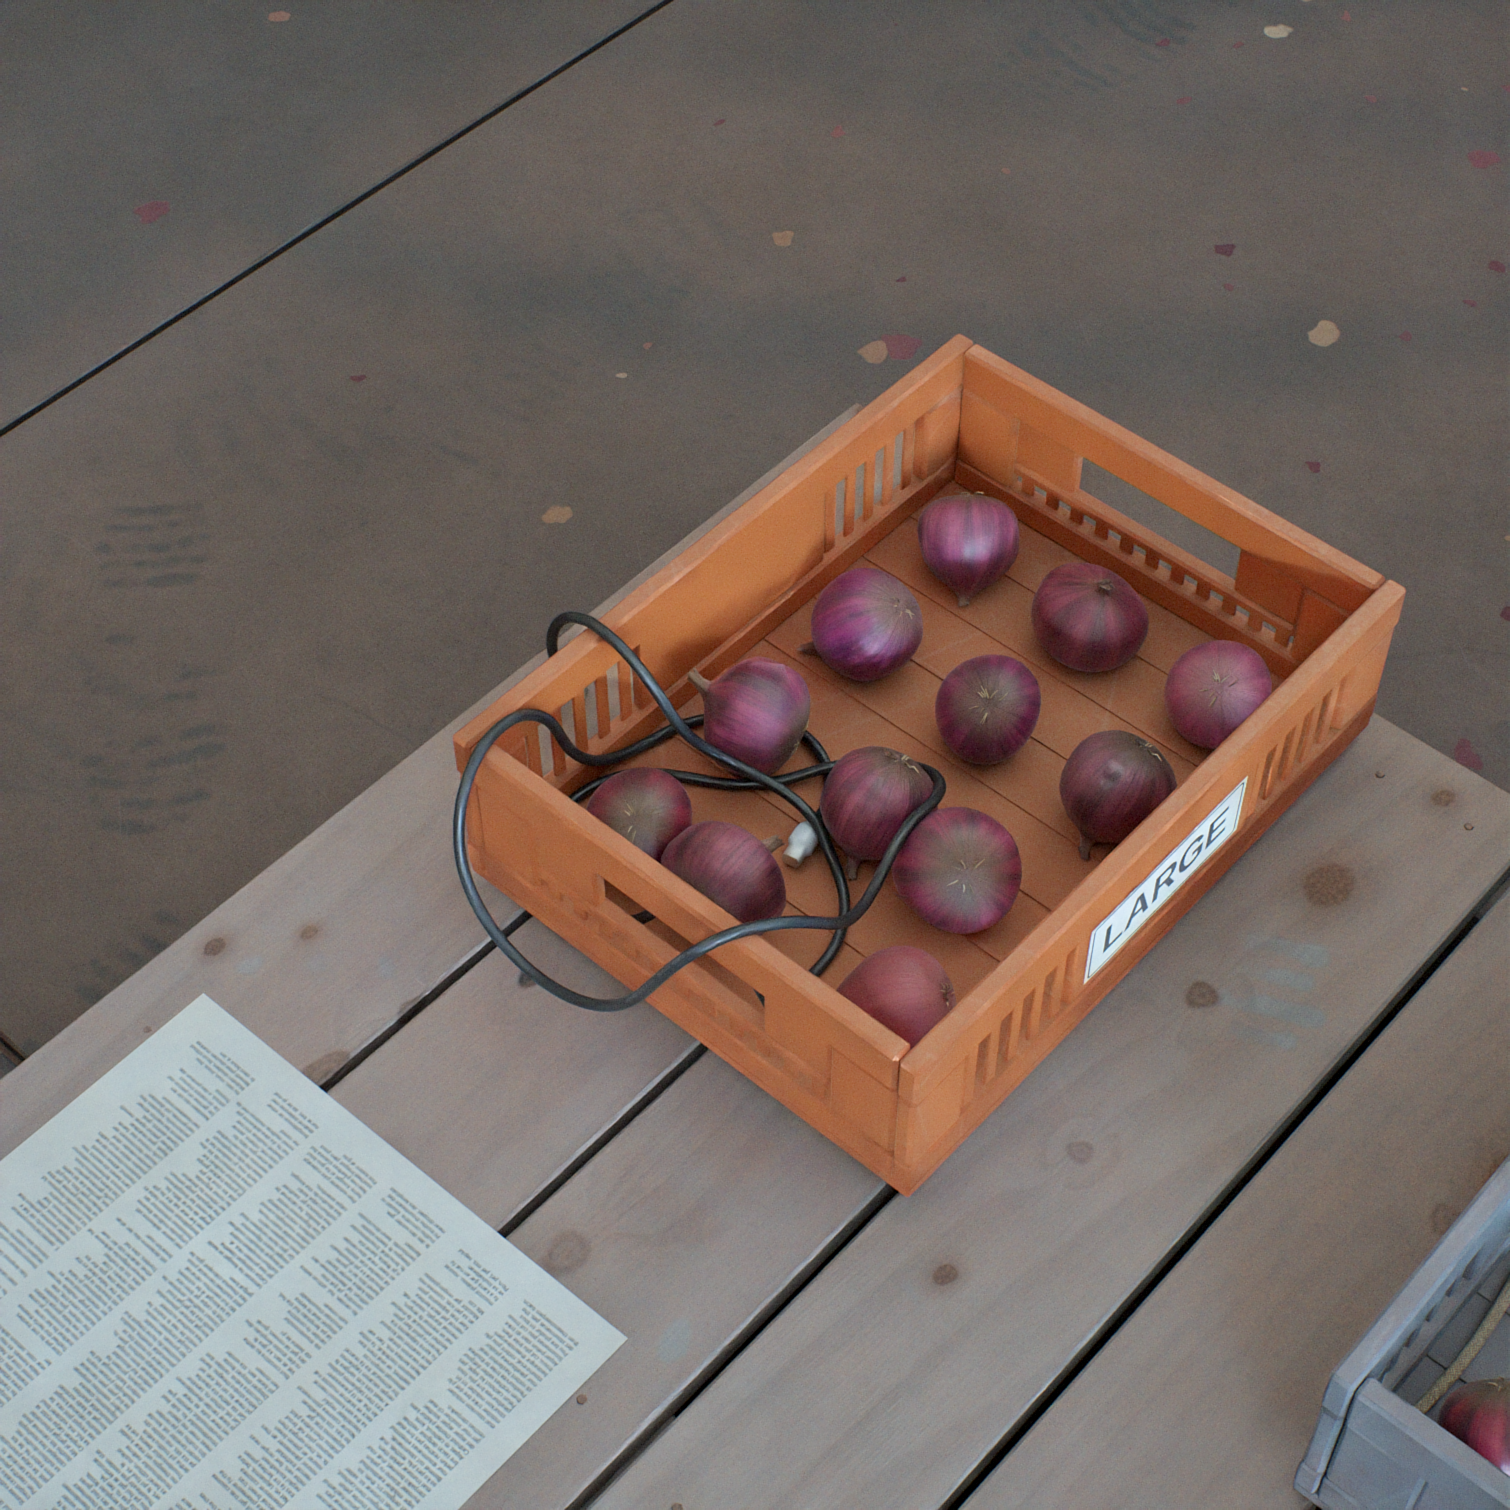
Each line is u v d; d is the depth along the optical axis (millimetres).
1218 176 2012
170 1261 1263
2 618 1726
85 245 1967
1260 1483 1189
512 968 1372
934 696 1466
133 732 1663
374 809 1440
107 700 1680
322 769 1643
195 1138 1307
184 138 2049
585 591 1739
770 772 1411
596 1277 1258
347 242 1967
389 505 1791
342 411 1850
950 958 1353
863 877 1387
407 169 2031
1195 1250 1265
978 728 1401
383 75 2099
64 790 1634
